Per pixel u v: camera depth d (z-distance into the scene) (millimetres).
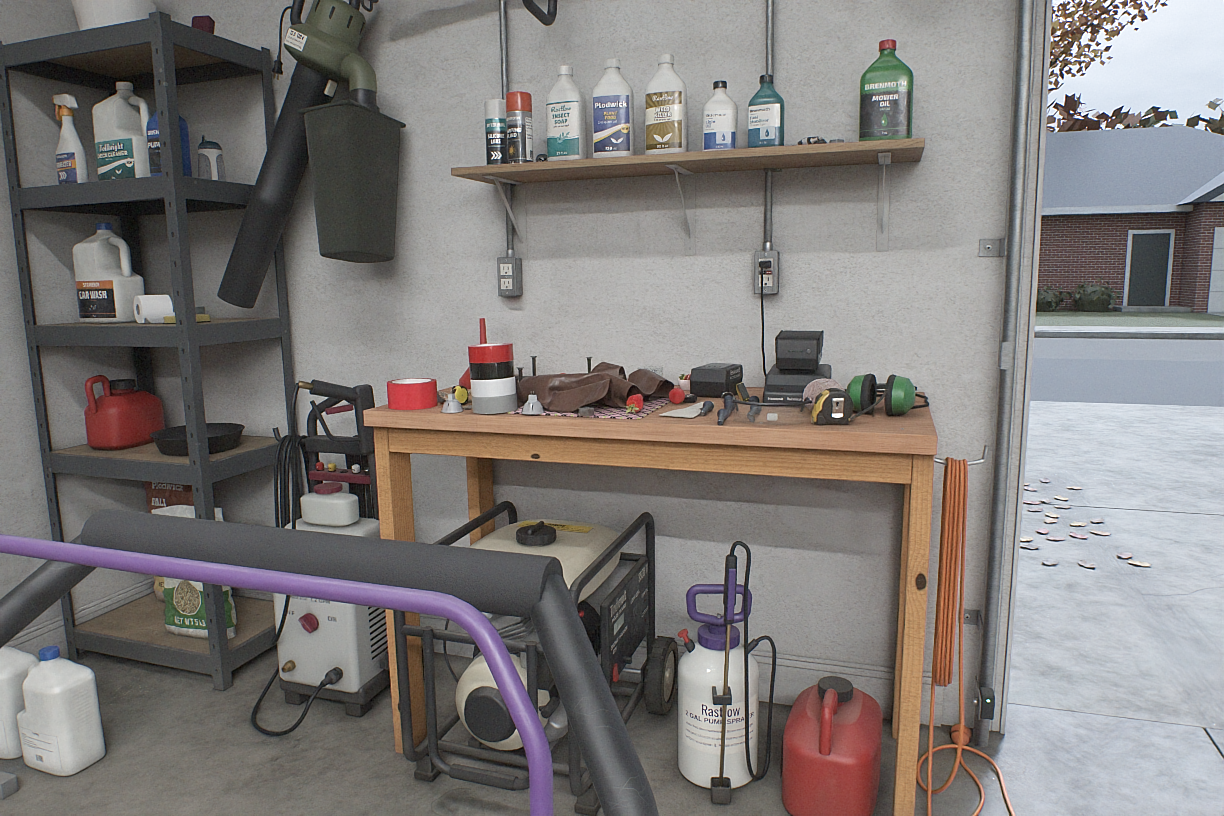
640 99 2079
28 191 2258
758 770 1903
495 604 408
